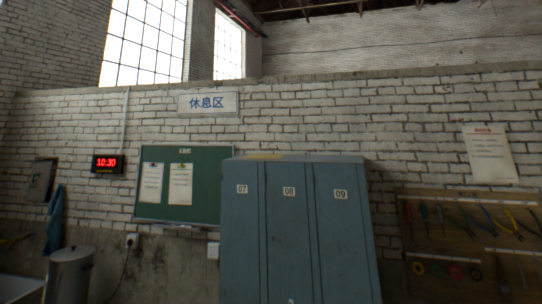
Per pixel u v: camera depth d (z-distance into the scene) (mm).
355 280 1571
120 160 2670
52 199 2689
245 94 2560
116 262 2420
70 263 2168
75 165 2839
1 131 3216
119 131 2815
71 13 4225
